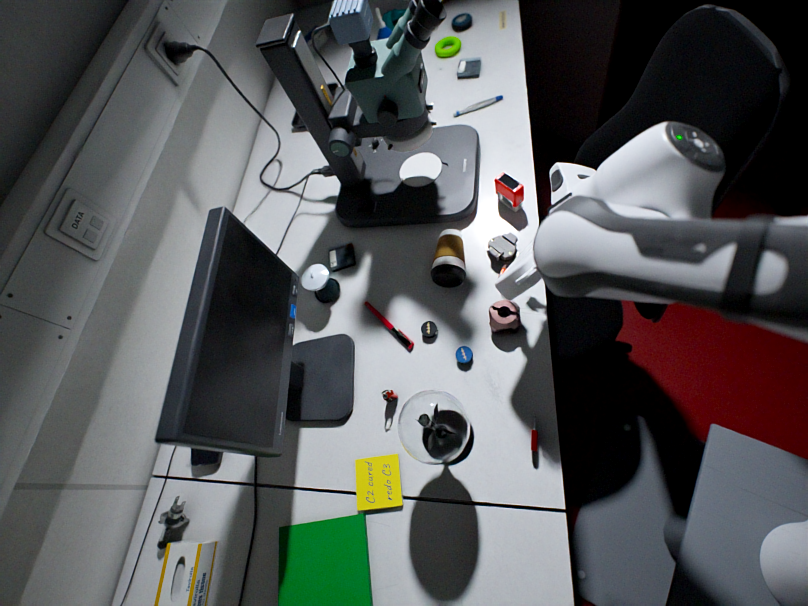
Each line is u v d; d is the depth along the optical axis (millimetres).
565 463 1239
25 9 606
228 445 467
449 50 1050
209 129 969
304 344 784
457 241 749
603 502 1160
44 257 547
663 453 1173
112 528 691
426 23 542
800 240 226
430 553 585
